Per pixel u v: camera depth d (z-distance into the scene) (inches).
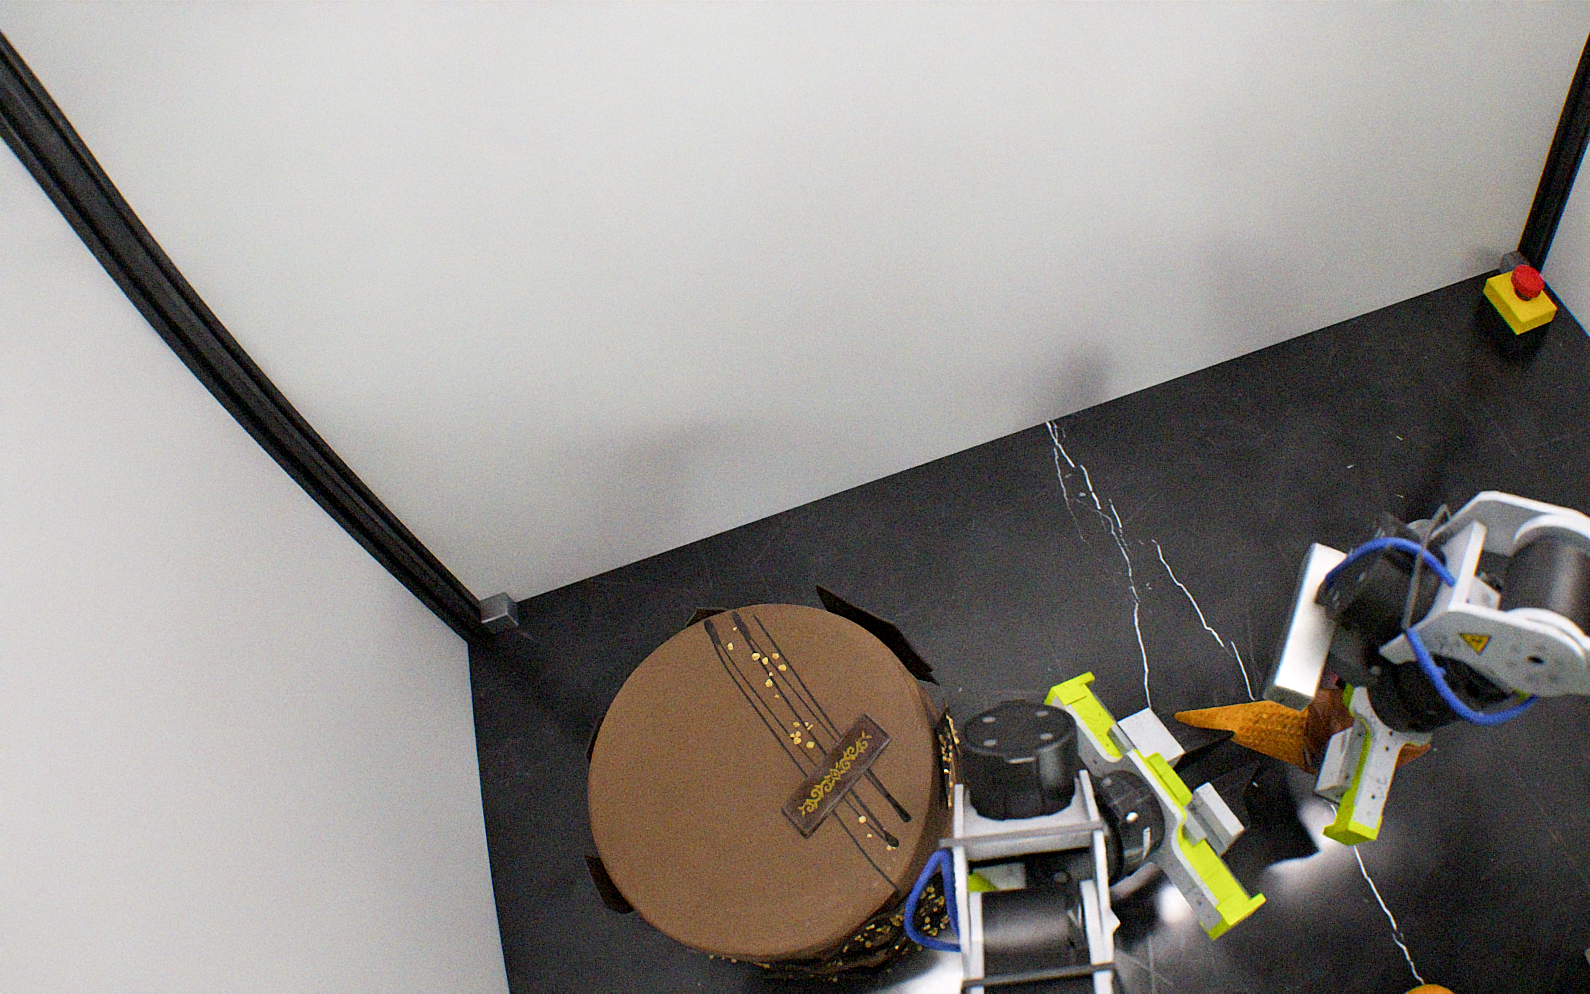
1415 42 24.85
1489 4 23.70
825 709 24.23
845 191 25.99
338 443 28.38
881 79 23.32
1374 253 33.18
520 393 28.92
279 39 17.85
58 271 17.45
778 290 28.32
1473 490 30.80
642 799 24.35
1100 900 16.21
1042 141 26.02
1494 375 33.08
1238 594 31.21
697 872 23.02
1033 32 23.00
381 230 22.97
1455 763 25.93
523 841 31.97
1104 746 21.94
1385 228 32.12
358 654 28.23
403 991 23.01
